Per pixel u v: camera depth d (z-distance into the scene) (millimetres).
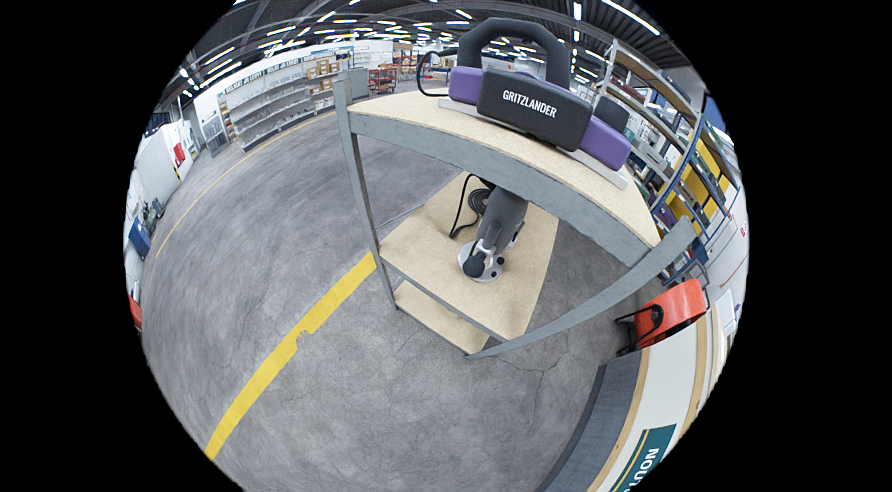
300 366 709
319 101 3256
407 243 580
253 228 1221
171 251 787
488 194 757
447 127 181
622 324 906
